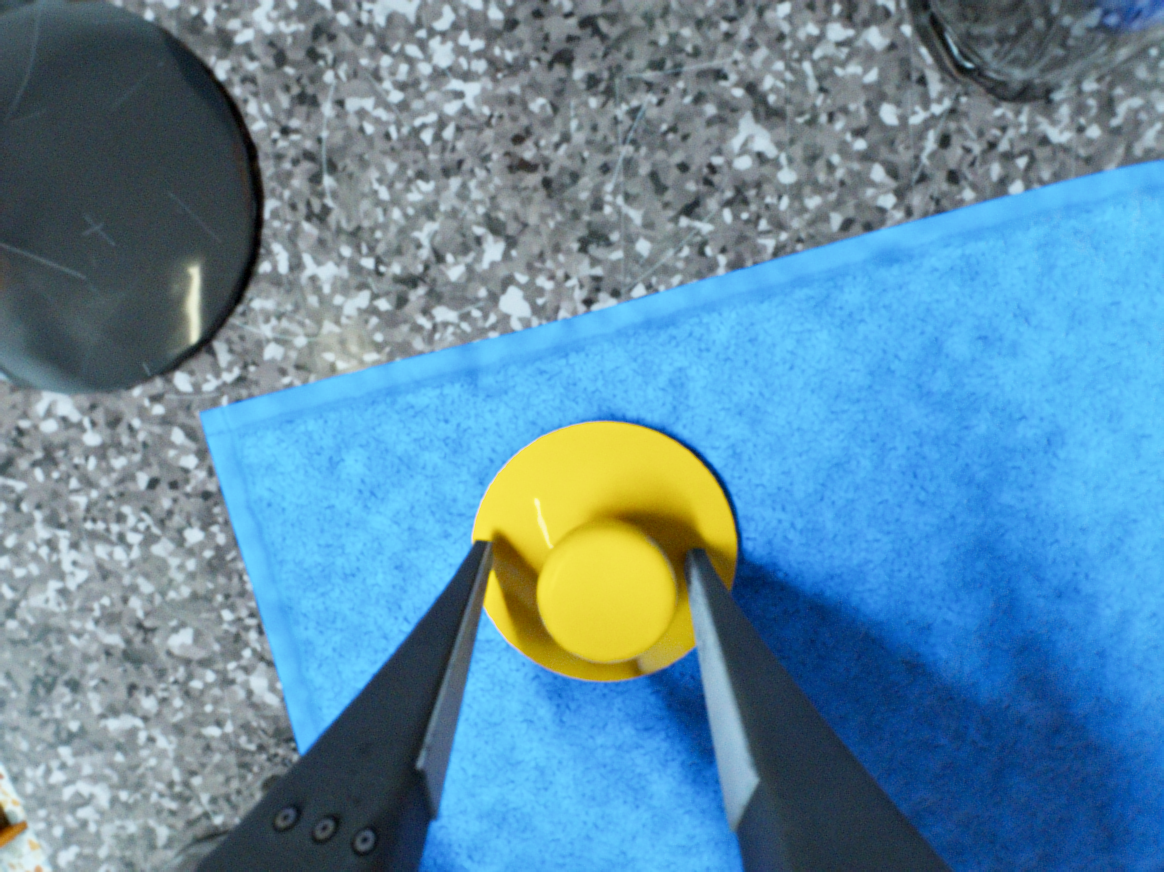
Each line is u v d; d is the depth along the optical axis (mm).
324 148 150
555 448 143
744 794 85
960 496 153
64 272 146
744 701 94
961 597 155
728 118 149
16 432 157
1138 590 154
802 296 148
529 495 142
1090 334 149
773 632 156
